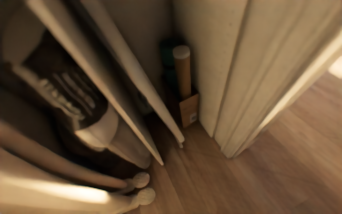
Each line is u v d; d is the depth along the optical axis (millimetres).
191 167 999
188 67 717
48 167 535
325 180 849
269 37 359
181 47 675
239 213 825
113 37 369
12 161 377
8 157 369
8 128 406
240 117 604
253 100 491
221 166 971
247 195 863
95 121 426
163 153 1085
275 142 997
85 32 445
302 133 1002
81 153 796
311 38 280
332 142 948
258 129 618
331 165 883
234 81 558
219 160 994
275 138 1012
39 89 323
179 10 669
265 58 375
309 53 303
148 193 879
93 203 669
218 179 933
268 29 353
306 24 279
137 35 757
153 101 509
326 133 980
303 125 1029
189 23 639
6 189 429
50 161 529
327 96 1117
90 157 874
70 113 387
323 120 1027
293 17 286
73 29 314
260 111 489
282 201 826
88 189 631
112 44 375
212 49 568
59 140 839
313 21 270
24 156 462
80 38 338
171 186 956
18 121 653
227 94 644
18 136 430
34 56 285
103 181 767
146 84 443
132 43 776
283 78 363
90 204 697
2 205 494
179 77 766
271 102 447
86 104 396
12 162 377
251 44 414
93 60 362
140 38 775
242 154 990
